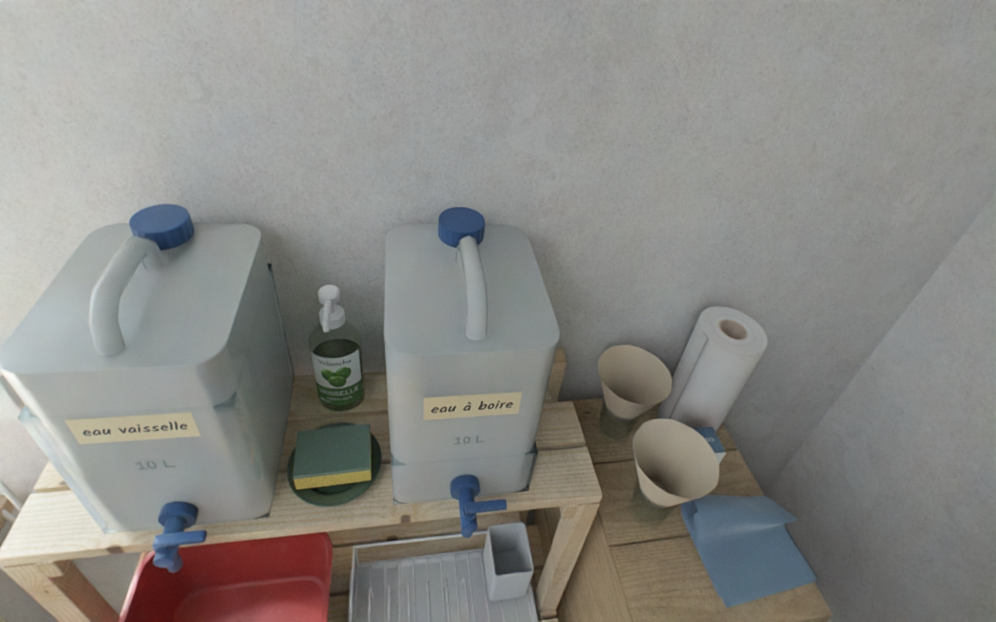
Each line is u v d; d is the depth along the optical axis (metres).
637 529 0.792
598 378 0.984
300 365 0.835
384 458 0.723
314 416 0.767
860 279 0.932
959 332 0.913
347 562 0.980
